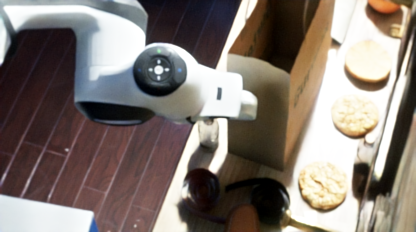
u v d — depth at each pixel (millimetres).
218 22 2898
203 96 1241
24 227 1685
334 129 1619
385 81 1672
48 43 2873
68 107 2737
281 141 1490
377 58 1667
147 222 2521
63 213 1700
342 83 1672
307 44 1375
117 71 1159
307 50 1387
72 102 2747
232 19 2903
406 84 988
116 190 2578
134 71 1136
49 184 2595
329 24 1523
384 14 1759
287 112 1405
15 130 2698
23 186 2593
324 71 1649
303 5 1543
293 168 1578
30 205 1711
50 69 2817
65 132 2689
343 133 1613
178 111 1200
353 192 1548
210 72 1271
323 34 1486
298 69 1366
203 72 1268
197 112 1258
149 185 2584
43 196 2574
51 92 2769
